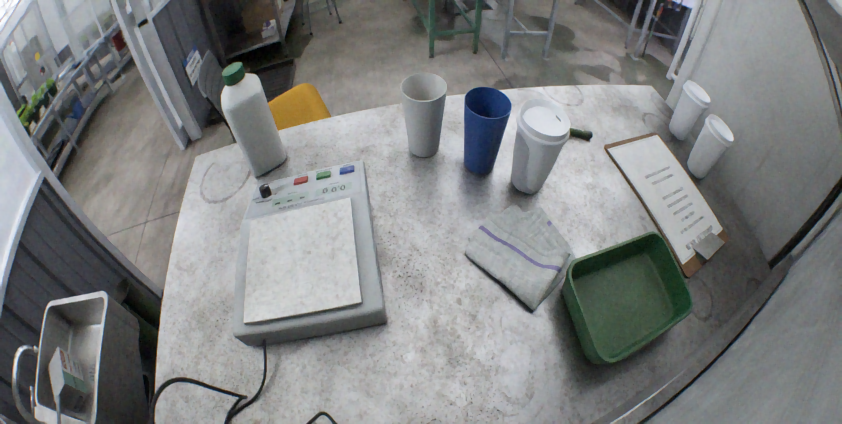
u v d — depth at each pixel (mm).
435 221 513
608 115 679
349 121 650
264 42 2413
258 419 341
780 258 663
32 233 468
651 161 593
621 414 279
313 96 1456
